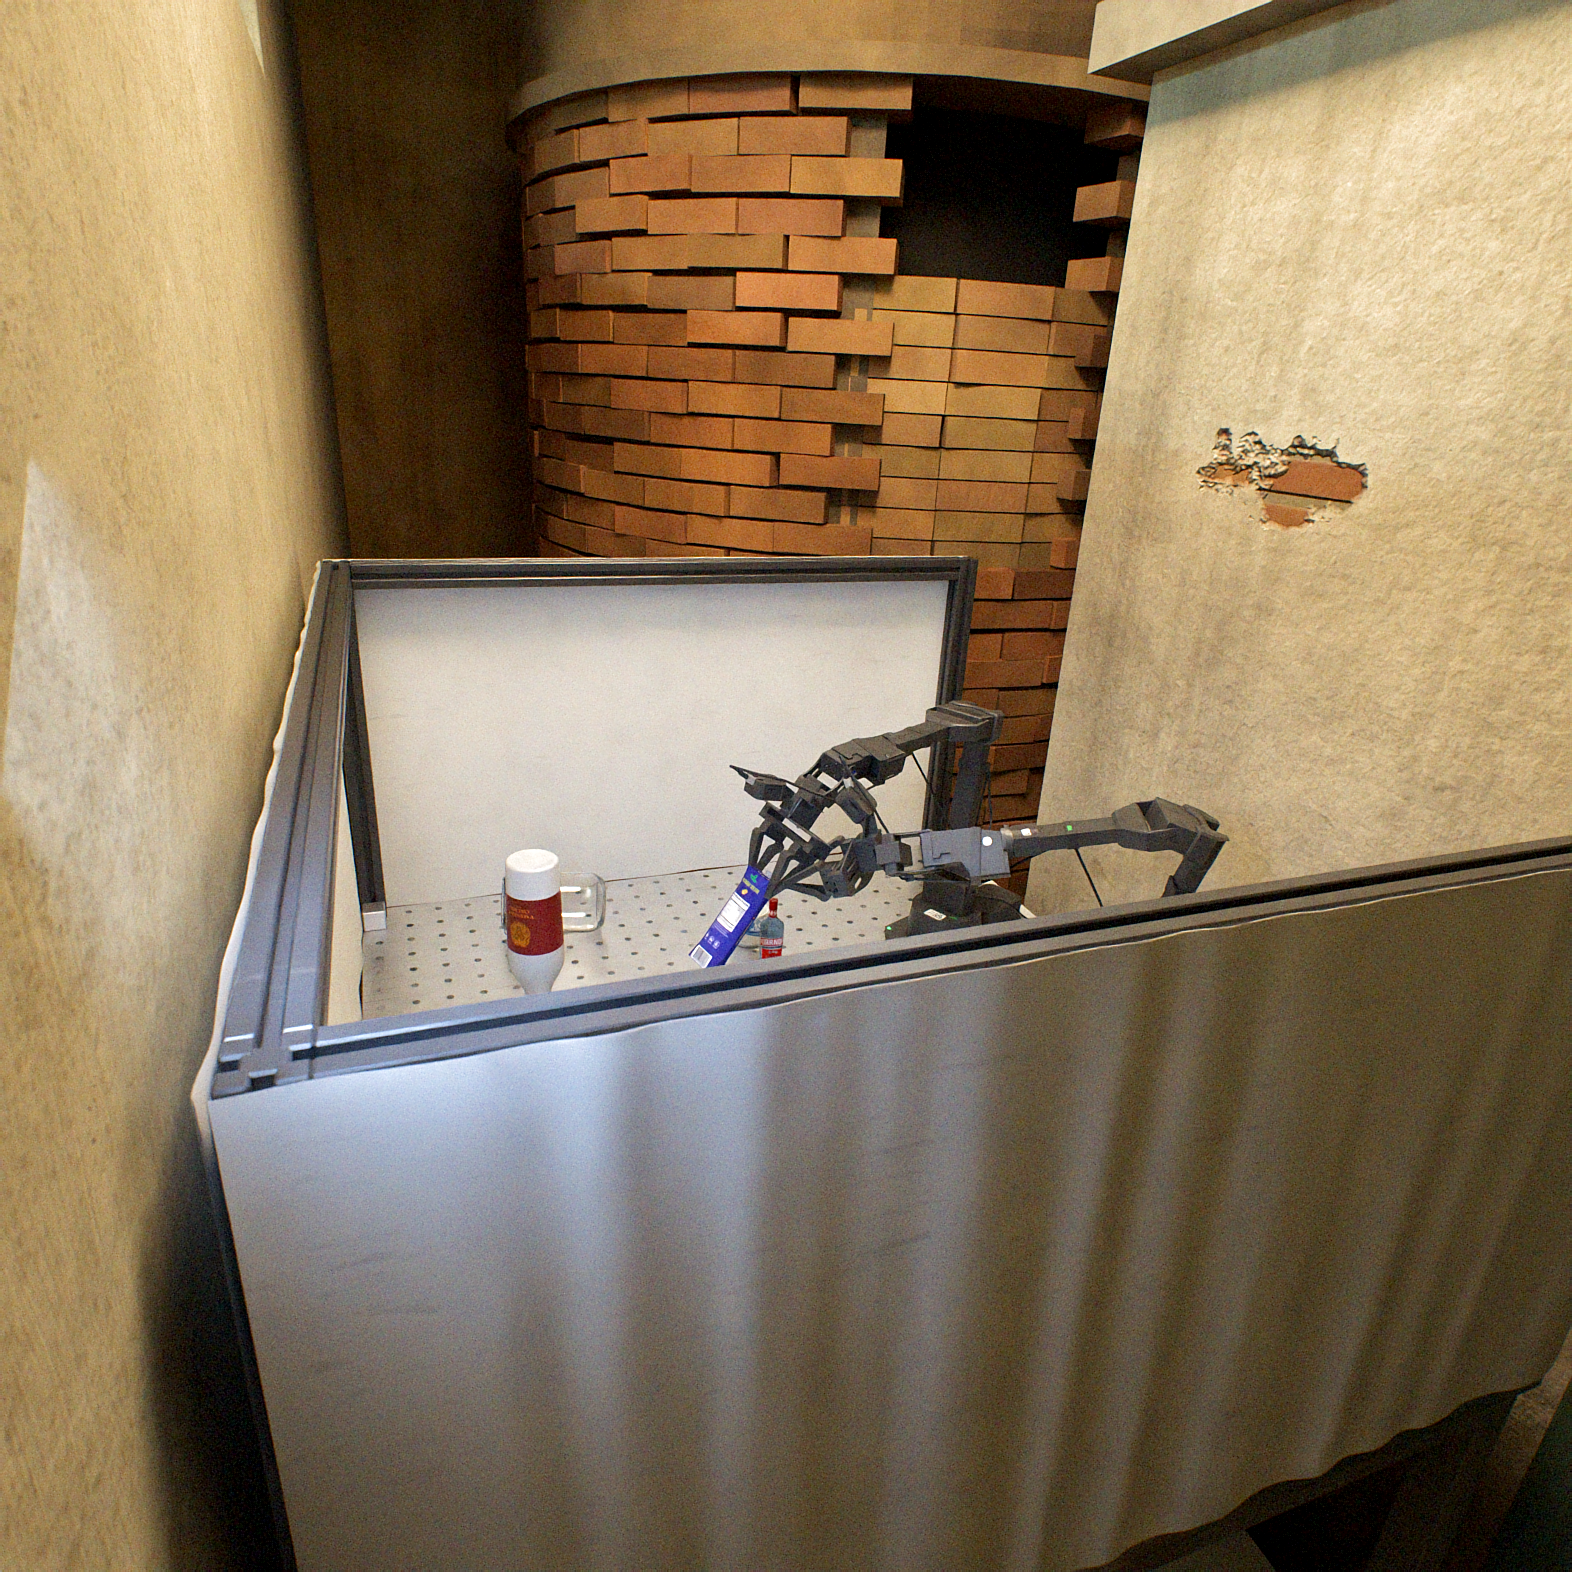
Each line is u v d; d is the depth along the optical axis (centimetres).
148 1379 43.2
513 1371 55.2
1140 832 127.0
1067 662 190.6
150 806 52.8
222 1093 44.3
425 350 430.7
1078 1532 85.2
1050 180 244.2
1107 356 232.9
